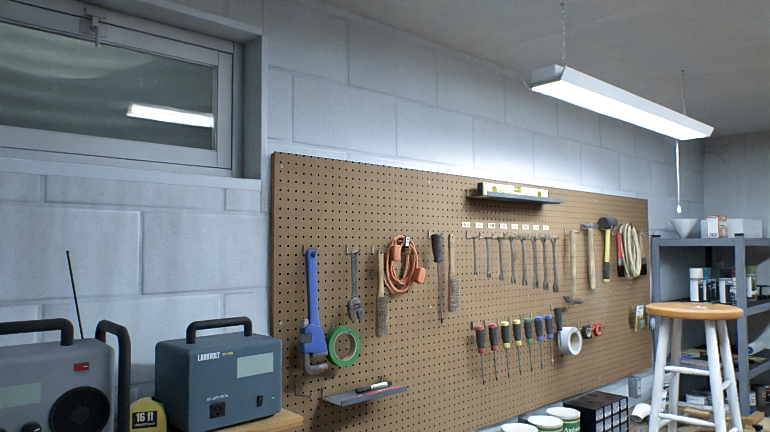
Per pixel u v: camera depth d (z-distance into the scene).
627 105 1.822
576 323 2.538
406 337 1.815
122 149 1.359
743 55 2.135
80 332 1.099
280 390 1.250
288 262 1.526
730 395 2.097
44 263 1.153
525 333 2.204
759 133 3.548
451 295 1.907
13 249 1.117
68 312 1.179
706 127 2.283
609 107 1.855
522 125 2.347
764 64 2.241
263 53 1.523
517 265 2.246
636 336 2.949
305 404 1.544
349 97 1.722
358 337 1.608
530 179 2.372
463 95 2.092
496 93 2.232
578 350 2.398
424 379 1.863
